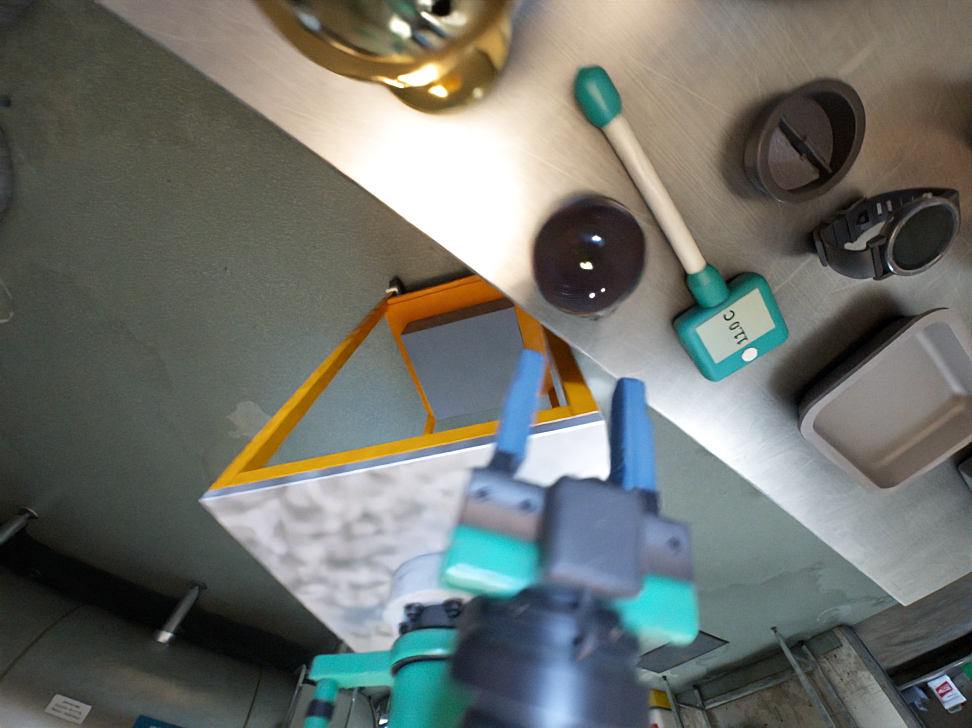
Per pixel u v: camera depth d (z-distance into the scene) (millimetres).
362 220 1065
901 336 259
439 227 251
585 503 96
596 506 96
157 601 2278
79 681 1383
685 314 273
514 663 80
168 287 1167
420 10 100
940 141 215
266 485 357
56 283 1154
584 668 78
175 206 1037
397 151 227
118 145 948
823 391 299
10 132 912
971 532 443
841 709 2140
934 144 216
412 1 98
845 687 2226
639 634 102
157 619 2421
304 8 101
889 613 2385
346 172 233
